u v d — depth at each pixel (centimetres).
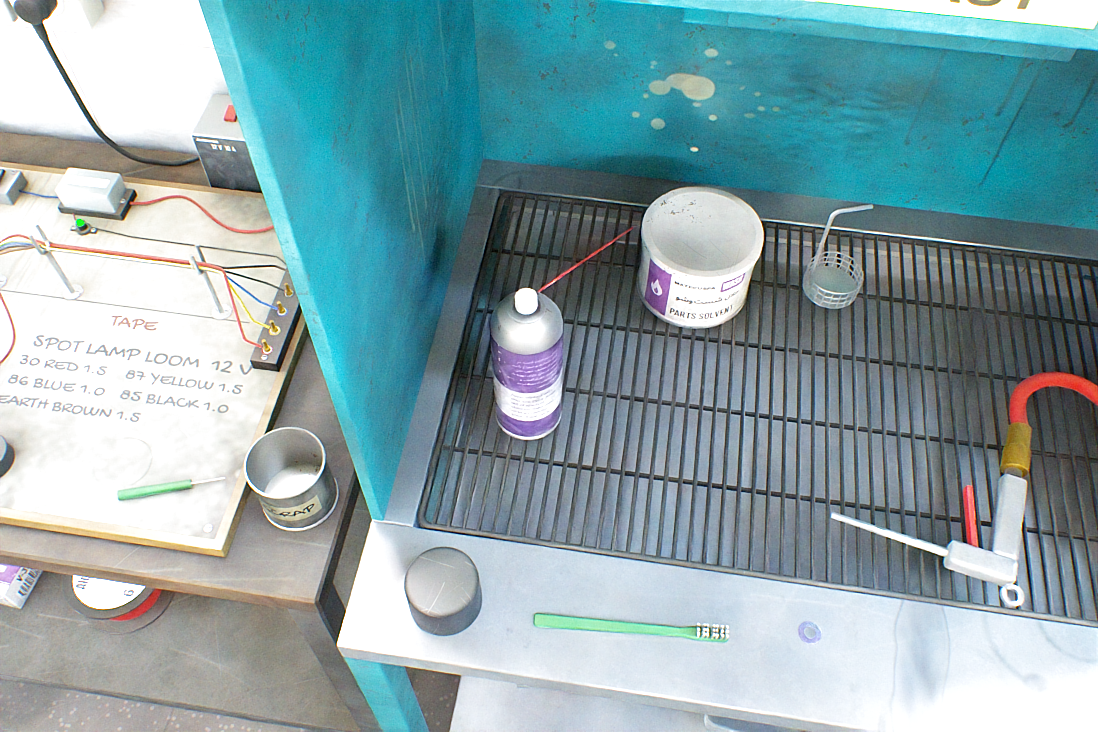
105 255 103.0
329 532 96.3
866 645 84.3
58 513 95.2
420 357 96.8
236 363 105.3
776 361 109.6
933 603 86.7
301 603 93.2
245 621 152.6
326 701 145.8
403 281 85.7
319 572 94.0
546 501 92.0
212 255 113.9
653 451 94.9
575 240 119.5
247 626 152.1
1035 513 91.7
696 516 98.8
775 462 102.3
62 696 169.4
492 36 102.4
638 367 109.0
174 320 108.5
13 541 95.5
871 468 94.1
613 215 115.5
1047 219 111.4
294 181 56.5
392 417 88.4
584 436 95.8
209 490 96.8
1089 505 99.8
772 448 103.3
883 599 86.6
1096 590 87.3
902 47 96.0
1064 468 102.2
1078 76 95.6
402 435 93.4
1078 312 113.8
